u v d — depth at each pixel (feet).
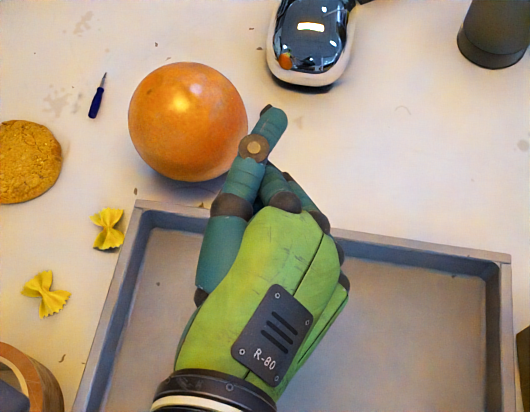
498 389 1.390
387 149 1.806
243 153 1.012
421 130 1.835
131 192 1.745
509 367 1.386
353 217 1.704
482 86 1.908
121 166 1.785
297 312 0.941
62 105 1.887
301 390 1.478
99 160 1.795
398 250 1.539
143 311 1.570
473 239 1.671
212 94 1.504
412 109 1.871
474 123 1.845
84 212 1.717
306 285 0.955
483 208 1.714
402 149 1.805
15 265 1.646
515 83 1.911
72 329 1.564
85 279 1.626
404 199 1.729
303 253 0.953
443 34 2.005
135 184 1.757
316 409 1.458
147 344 1.531
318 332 1.015
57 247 1.669
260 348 0.899
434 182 1.753
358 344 1.528
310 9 1.774
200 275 0.946
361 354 1.516
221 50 1.984
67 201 1.733
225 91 1.534
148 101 1.491
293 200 0.972
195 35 2.014
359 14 2.049
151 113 1.484
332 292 1.014
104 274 1.632
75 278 1.627
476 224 1.692
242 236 0.953
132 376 1.496
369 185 1.751
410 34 2.007
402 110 1.870
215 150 1.528
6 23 2.039
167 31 2.022
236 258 0.933
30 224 1.701
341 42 1.789
